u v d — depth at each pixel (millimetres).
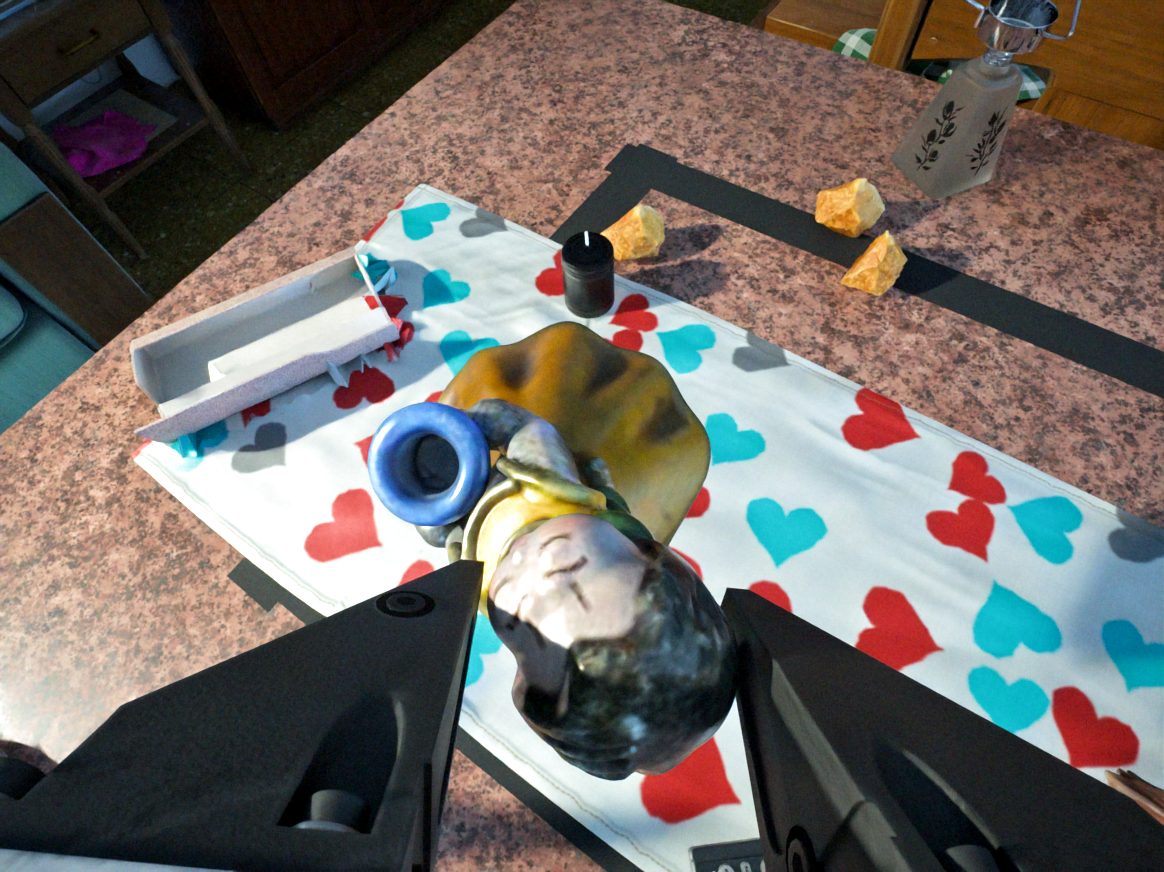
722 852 283
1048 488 372
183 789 53
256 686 68
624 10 638
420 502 133
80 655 362
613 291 446
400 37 2070
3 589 385
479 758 324
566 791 314
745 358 429
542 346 193
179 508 403
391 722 67
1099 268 447
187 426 400
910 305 442
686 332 442
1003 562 353
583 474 141
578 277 417
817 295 451
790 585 355
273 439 422
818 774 72
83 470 421
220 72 1741
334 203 529
